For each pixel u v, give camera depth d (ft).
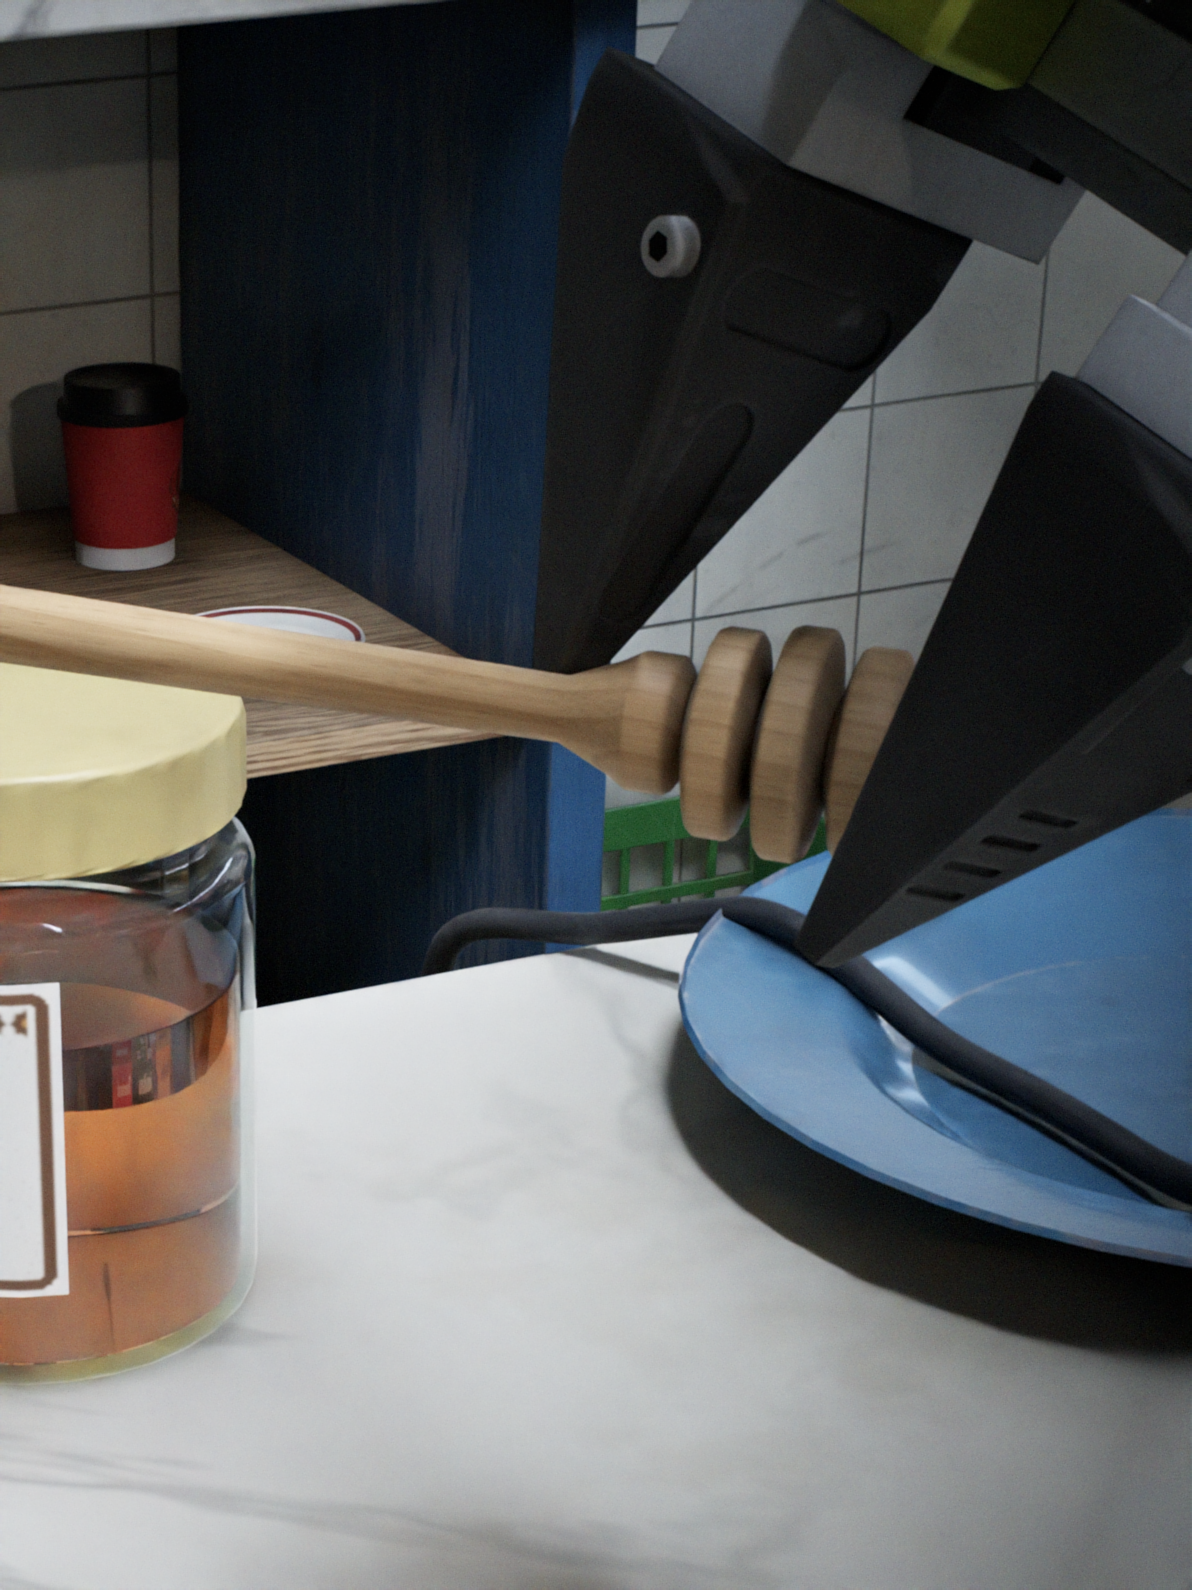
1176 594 0.929
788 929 2.077
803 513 8.644
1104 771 0.991
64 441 7.365
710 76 1.092
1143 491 0.935
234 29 7.272
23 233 7.621
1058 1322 1.765
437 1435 1.685
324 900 7.643
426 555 6.860
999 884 1.047
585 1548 1.588
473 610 6.710
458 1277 1.833
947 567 8.867
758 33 1.078
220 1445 1.684
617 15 5.979
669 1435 1.677
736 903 2.110
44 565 7.461
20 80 7.483
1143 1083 1.983
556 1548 1.589
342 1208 1.911
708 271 1.078
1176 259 8.753
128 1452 1.681
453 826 6.964
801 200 1.074
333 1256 1.860
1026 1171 1.821
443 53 6.419
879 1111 1.887
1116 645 0.949
